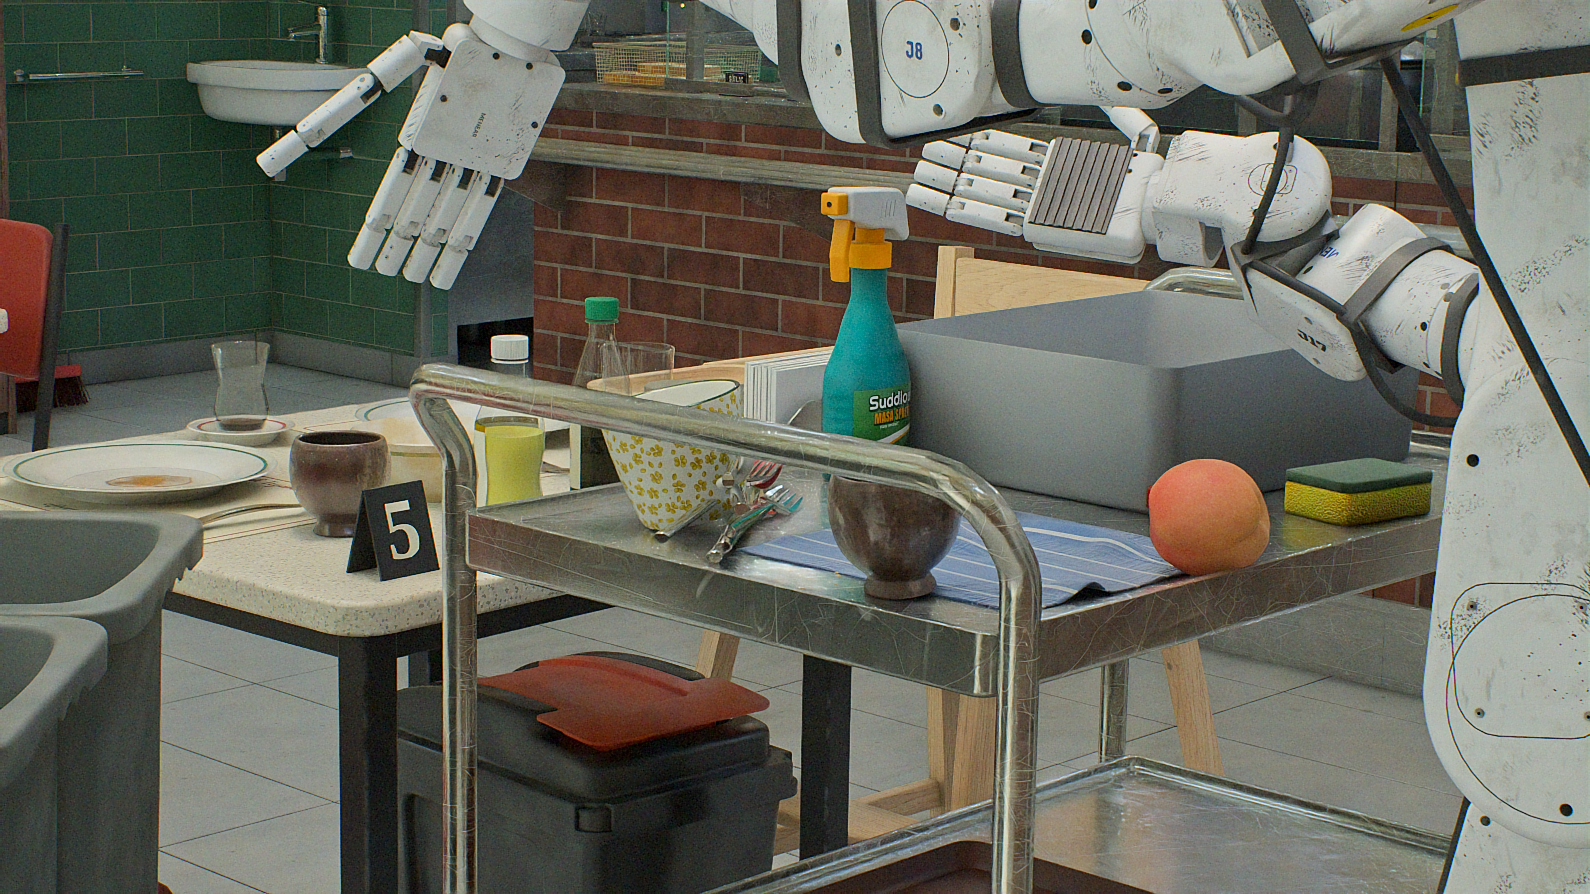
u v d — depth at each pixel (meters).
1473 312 1.818
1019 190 2.045
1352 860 2.389
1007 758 1.689
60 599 1.861
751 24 1.728
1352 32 1.384
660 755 2.755
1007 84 1.553
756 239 5.685
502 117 1.809
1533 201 1.564
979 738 2.977
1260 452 2.164
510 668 4.883
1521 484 1.536
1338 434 2.240
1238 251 1.929
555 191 6.027
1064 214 2.013
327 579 2.260
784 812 3.096
